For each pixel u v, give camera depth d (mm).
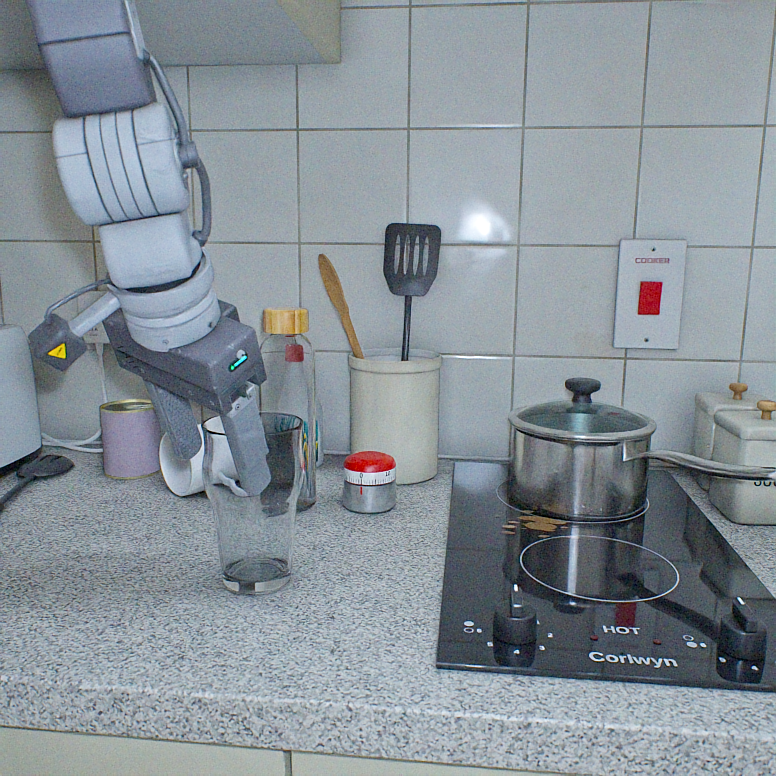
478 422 1062
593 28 946
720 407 914
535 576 683
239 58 971
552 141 978
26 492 915
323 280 960
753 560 736
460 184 1001
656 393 1026
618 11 939
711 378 1014
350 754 509
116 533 790
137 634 589
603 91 959
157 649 567
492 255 1015
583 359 1028
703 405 944
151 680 528
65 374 1120
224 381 503
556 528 798
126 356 549
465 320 1036
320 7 859
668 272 985
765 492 817
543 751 492
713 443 925
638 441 813
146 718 522
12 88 1045
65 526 808
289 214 1035
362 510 850
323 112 1003
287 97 1005
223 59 977
